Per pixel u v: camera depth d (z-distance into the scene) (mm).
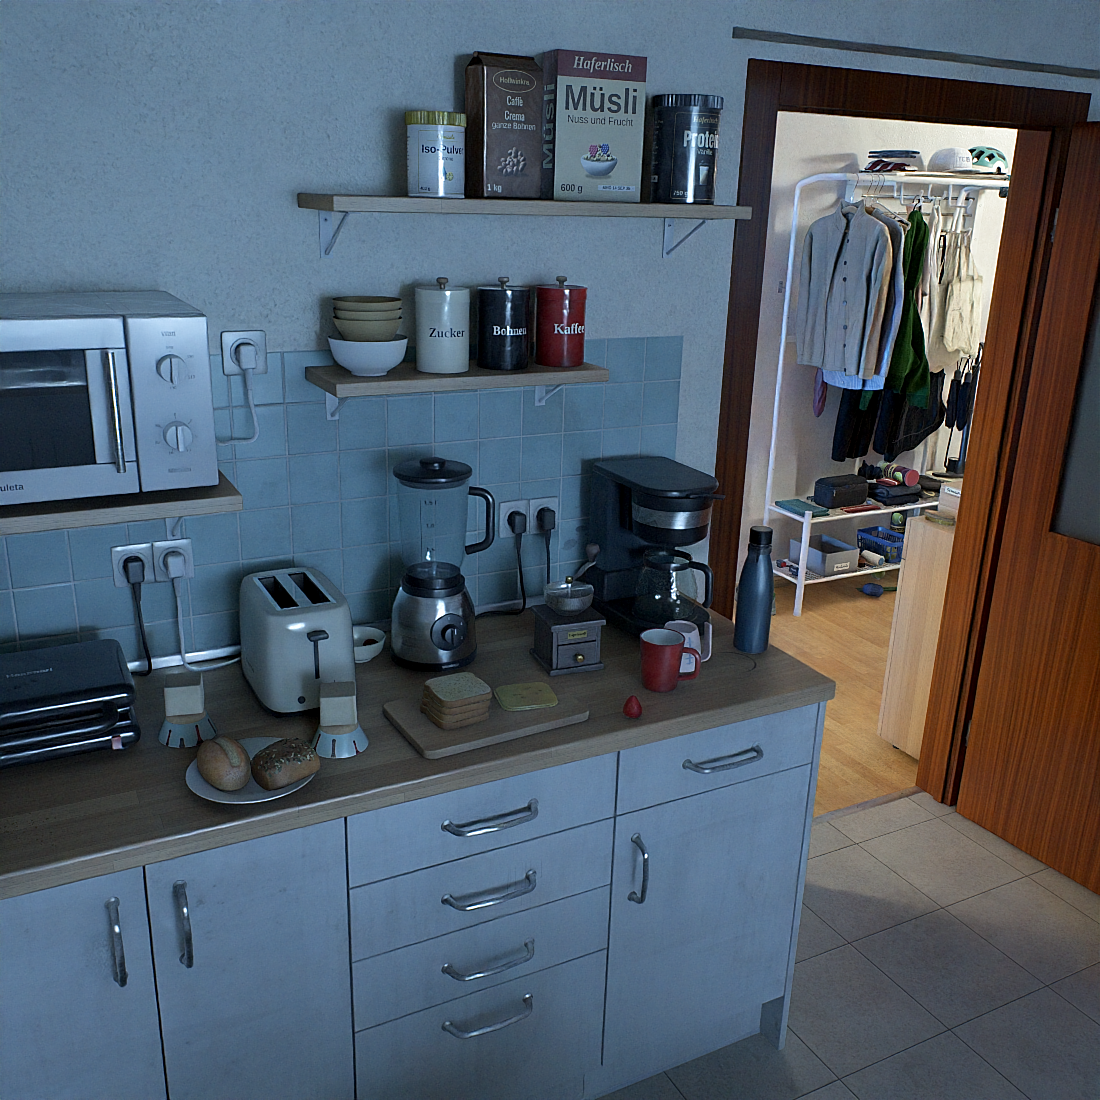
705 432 2507
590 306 2269
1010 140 5086
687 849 2061
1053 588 2930
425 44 1953
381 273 2039
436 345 1972
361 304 1871
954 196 5027
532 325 2219
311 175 1927
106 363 1465
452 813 1775
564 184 2053
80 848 1495
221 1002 1675
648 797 1972
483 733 1811
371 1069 1856
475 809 1795
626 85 2045
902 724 3638
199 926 1618
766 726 2062
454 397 2185
